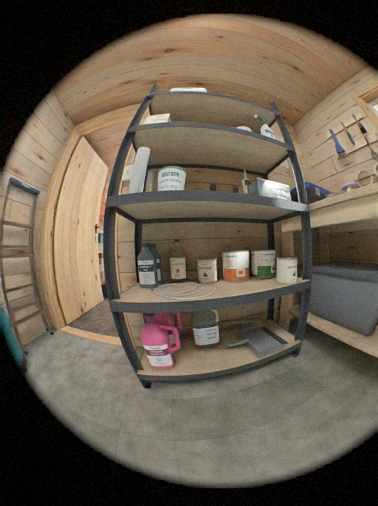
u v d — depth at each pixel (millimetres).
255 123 717
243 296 485
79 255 940
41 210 374
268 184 566
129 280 690
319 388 299
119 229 671
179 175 449
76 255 885
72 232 810
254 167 839
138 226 699
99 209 1329
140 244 704
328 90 353
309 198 677
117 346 614
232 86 616
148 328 448
